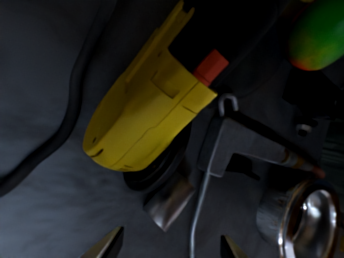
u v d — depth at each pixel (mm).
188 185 202
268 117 299
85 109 171
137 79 112
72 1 159
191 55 96
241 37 93
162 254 229
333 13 222
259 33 97
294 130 336
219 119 232
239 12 88
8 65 144
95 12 168
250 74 269
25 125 152
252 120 282
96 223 187
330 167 508
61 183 169
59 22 156
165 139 120
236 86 259
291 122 329
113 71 179
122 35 180
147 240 217
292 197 271
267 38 278
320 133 380
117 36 178
